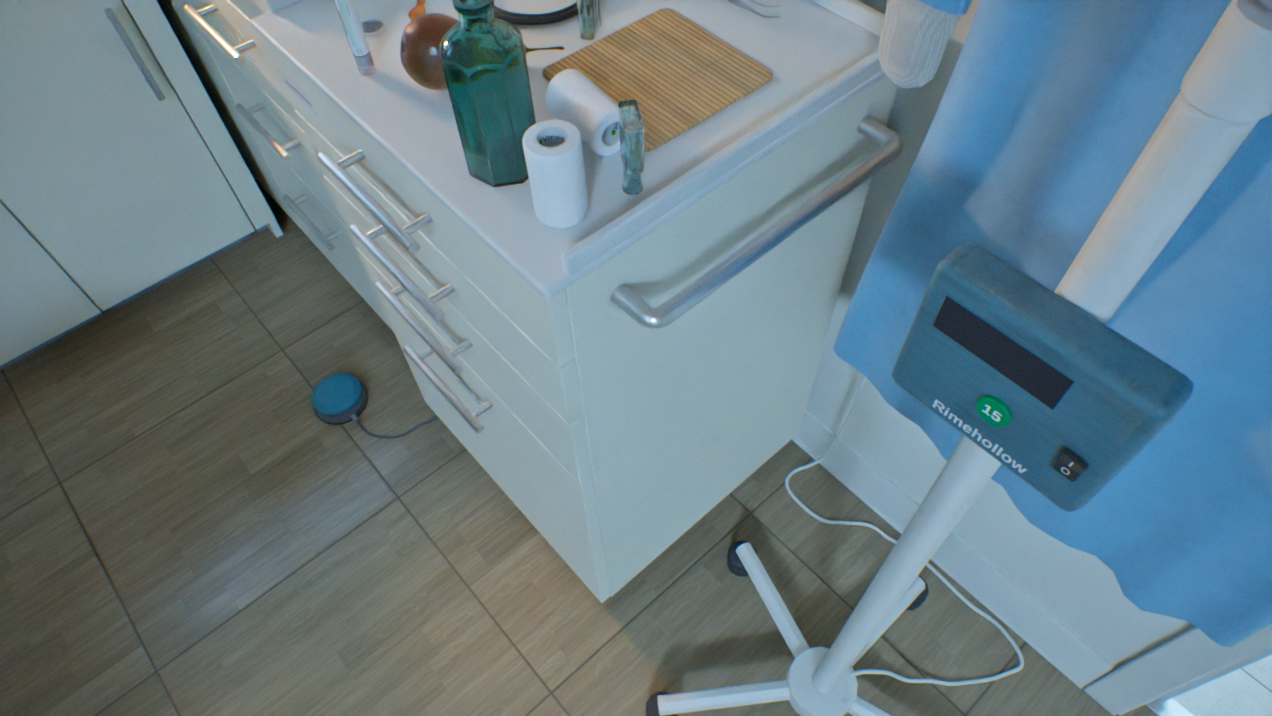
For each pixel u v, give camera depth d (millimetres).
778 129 694
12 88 1288
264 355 1633
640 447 936
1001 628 1282
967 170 645
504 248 635
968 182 653
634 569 1221
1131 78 500
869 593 839
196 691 1254
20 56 1269
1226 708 1212
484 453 1264
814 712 1127
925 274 750
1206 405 592
